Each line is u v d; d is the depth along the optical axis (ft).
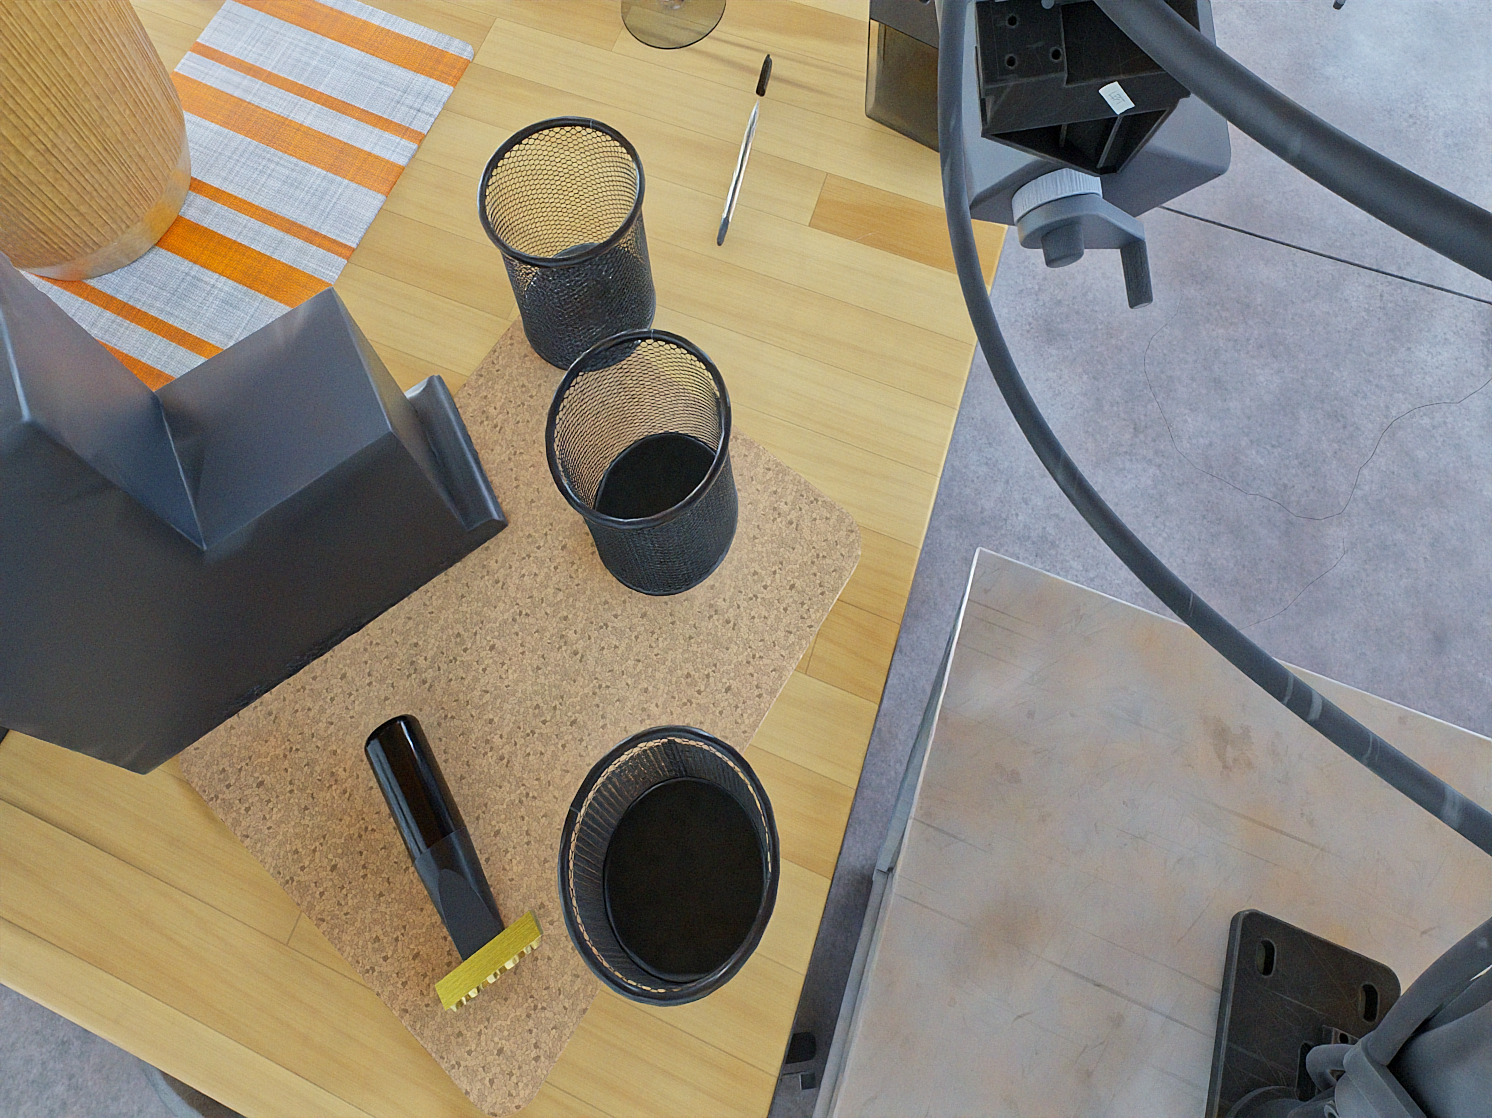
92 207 1.836
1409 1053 0.782
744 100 2.123
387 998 1.471
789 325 1.903
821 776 1.582
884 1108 1.339
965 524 5.231
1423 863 1.426
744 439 1.799
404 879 1.534
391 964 1.489
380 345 1.926
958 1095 1.341
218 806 1.589
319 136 2.127
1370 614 4.956
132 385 1.363
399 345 1.924
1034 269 5.819
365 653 1.676
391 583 1.648
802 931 1.496
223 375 1.441
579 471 1.789
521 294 1.894
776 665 1.639
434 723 1.625
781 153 2.064
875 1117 1.335
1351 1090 0.875
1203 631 0.664
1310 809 1.461
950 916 1.427
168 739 1.579
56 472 1.112
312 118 2.148
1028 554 5.153
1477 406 5.364
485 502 1.708
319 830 1.568
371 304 1.963
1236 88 0.428
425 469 1.533
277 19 2.264
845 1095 1.346
